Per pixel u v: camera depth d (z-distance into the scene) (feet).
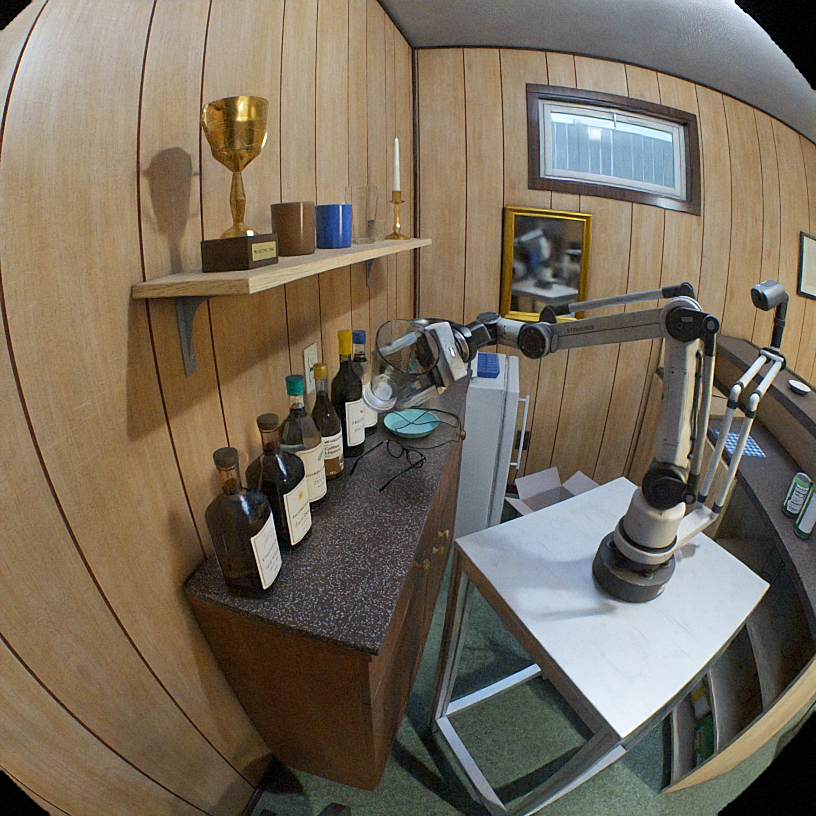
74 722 1.157
